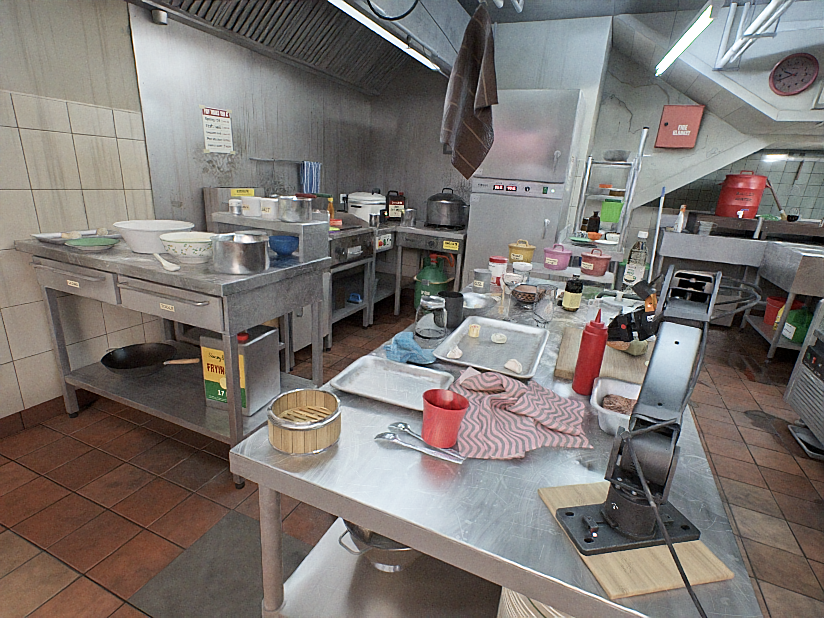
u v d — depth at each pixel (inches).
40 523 62.14
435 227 146.55
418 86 160.19
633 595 20.96
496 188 130.24
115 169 88.10
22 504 65.23
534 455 30.91
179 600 52.63
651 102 160.88
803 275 130.53
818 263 128.44
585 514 24.73
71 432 82.13
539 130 121.14
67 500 66.40
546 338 51.60
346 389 36.45
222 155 110.47
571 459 30.77
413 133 165.43
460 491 26.88
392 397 37.34
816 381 94.91
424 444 31.25
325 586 36.38
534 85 145.05
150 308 66.41
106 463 74.67
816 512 75.26
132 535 61.08
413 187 171.05
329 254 114.82
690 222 181.24
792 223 159.31
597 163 158.82
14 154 73.33
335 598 35.44
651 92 160.11
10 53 70.74
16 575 54.59
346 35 126.18
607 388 38.00
